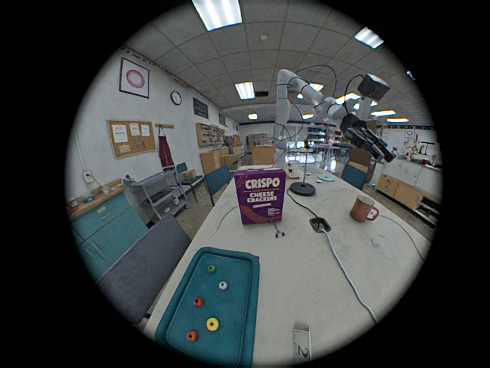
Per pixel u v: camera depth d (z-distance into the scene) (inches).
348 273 5.16
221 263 8.30
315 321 2.66
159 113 46.58
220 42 29.88
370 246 6.43
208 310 3.89
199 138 100.29
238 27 20.85
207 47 31.52
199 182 105.79
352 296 3.18
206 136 110.44
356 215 10.75
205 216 55.44
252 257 8.53
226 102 136.86
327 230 10.92
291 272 7.14
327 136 144.35
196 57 37.47
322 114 12.03
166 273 8.04
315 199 18.38
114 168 23.13
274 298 5.11
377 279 3.12
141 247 6.51
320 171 34.89
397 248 4.06
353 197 16.46
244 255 8.81
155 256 7.74
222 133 164.20
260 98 133.15
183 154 79.11
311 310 3.54
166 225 10.99
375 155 4.67
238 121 293.55
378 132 152.88
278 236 11.70
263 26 20.67
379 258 4.65
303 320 2.99
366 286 3.23
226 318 3.50
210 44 29.74
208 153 105.45
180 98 62.44
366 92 3.88
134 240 20.91
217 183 35.33
